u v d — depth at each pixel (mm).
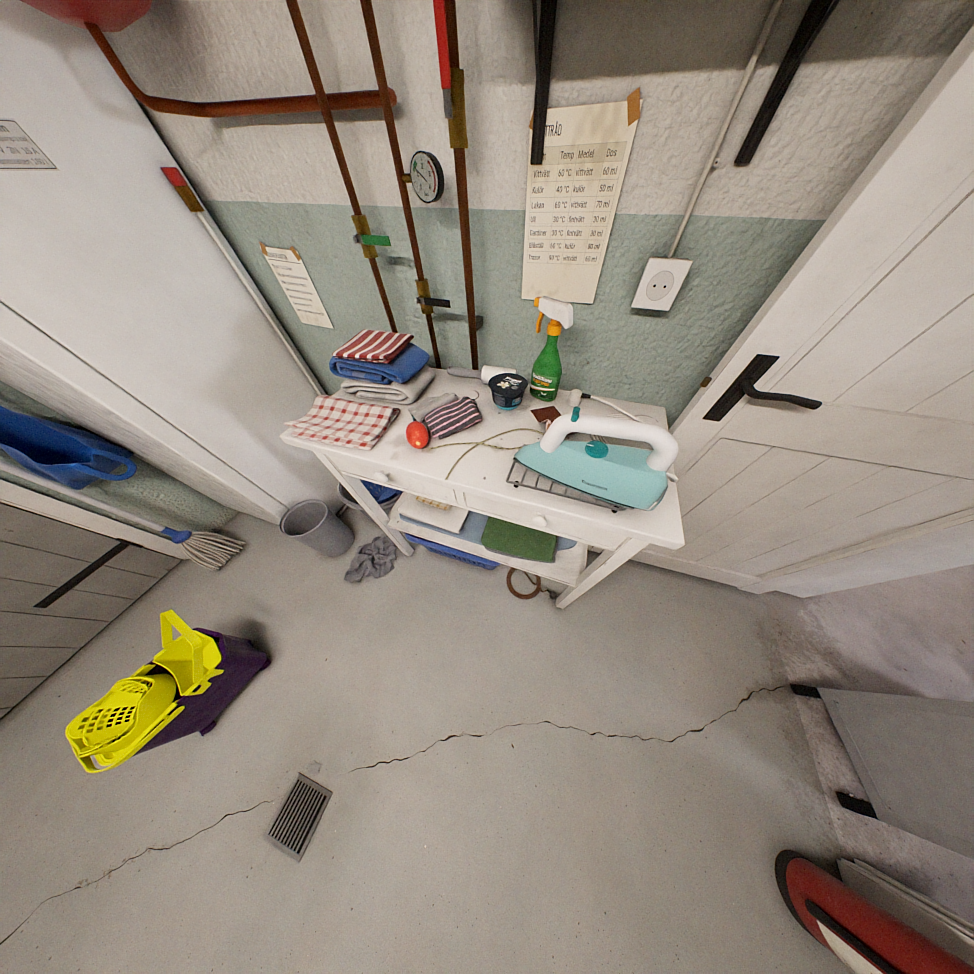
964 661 1031
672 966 637
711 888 706
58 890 706
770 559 970
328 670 1015
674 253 502
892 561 834
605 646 1064
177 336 712
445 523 902
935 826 642
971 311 369
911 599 1180
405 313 776
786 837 760
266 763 856
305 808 793
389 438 580
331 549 1245
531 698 961
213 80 514
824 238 348
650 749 875
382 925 672
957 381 432
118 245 591
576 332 668
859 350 436
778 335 439
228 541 1367
